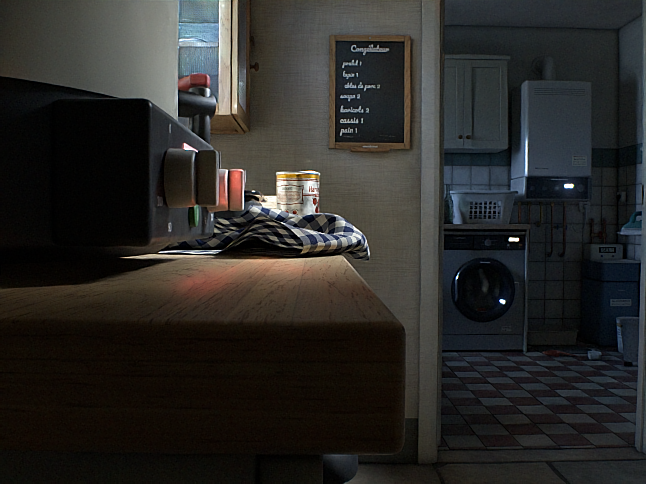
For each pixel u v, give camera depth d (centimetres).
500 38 517.8
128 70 36.0
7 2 29.8
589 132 480.5
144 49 37.5
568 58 518.7
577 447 264.8
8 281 30.9
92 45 33.5
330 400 19.1
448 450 263.9
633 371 401.4
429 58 243.9
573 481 229.6
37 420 19.0
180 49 203.6
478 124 488.5
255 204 74.2
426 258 246.0
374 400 19.1
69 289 27.6
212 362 19.0
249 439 19.1
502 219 475.6
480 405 328.5
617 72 519.3
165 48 40.3
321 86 245.4
